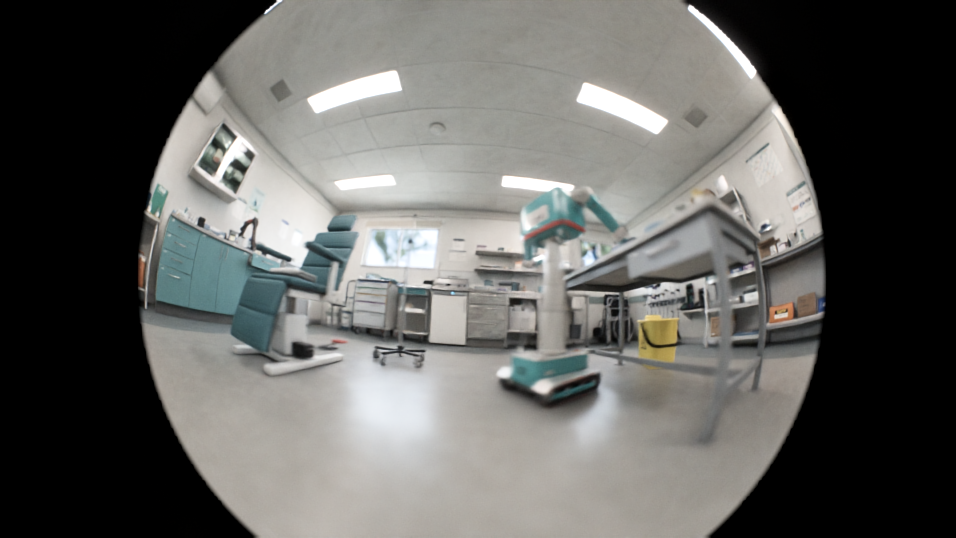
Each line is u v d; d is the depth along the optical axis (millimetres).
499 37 941
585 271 1322
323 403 614
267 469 143
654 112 1278
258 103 827
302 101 1204
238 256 1239
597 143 2069
